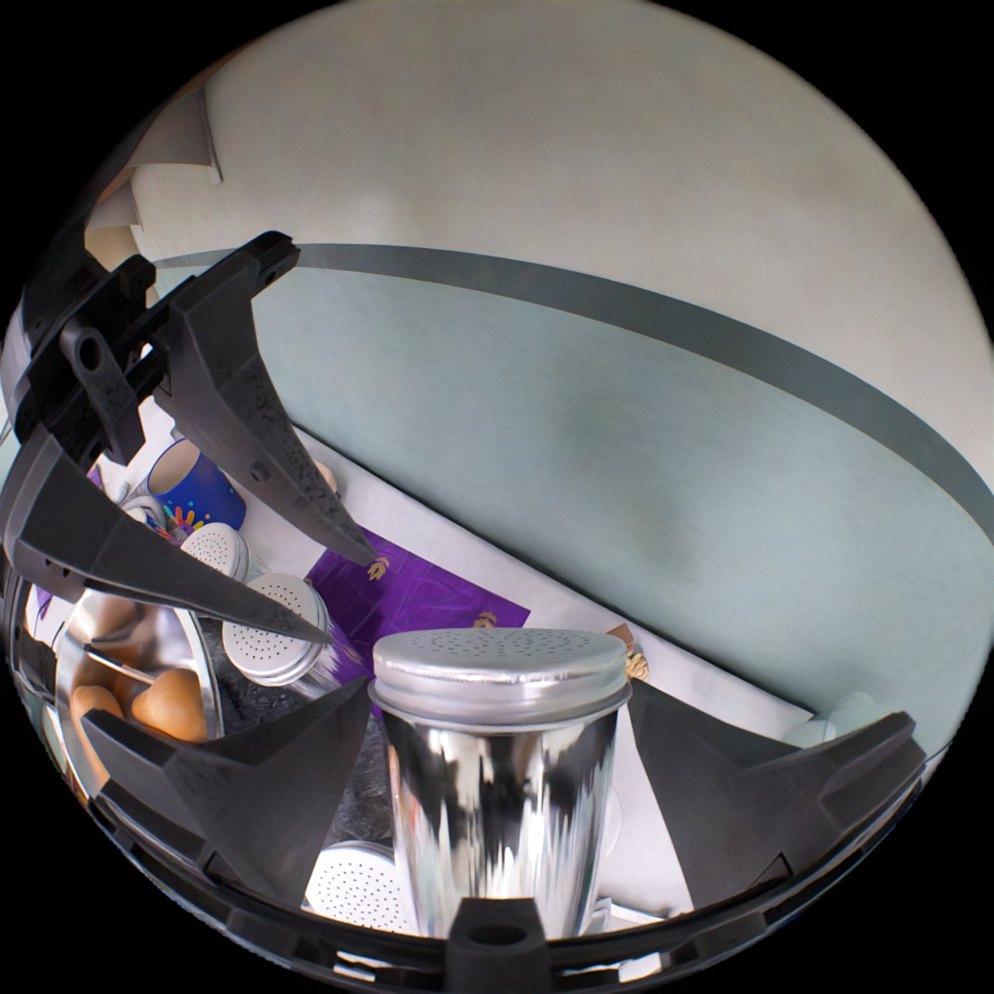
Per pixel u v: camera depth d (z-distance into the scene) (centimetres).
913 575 12.4
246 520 43.3
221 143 18.0
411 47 8.9
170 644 30.3
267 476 9.7
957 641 10.5
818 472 13.8
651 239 12.0
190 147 17.1
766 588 20.7
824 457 13.2
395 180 15.7
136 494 49.2
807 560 17.2
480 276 17.8
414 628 34.1
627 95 8.0
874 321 8.4
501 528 37.0
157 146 13.7
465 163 13.3
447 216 16.0
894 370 8.8
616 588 32.1
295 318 31.7
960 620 10.1
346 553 11.1
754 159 7.5
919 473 9.9
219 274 7.6
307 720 8.1
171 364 8.5
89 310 5.6
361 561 11.1
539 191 12.9
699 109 7.2
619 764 25.8
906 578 12.8
